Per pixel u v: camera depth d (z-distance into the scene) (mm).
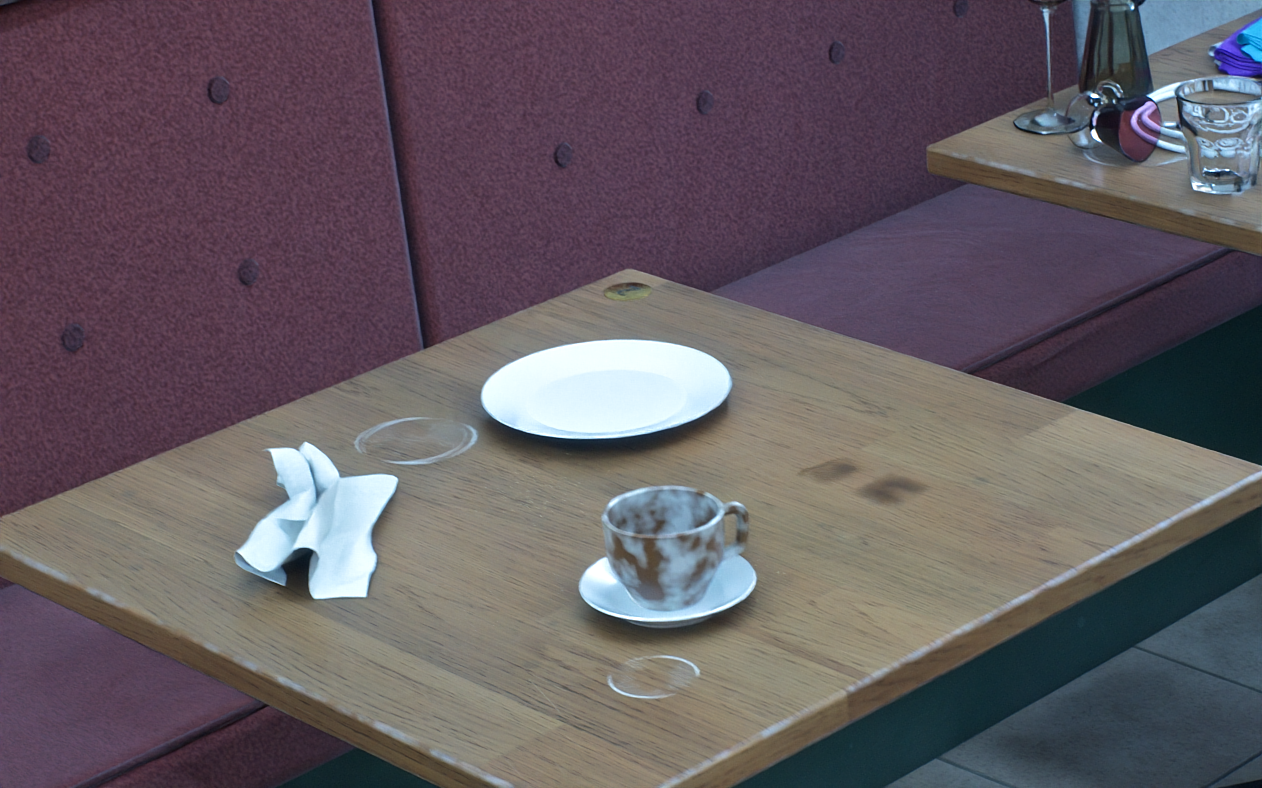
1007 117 3508
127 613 2624
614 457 2815
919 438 2812
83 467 3407
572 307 3116
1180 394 4061
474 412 2916
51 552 2718
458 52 3649
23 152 3306
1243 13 4212
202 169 3449
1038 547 2619
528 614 2570
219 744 3098
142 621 2612
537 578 2624
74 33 3324
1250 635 4122
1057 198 3347
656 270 3890
